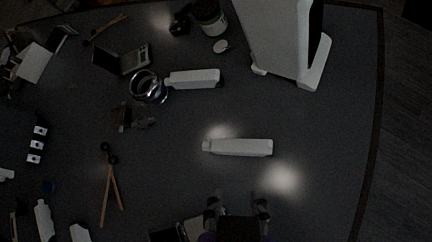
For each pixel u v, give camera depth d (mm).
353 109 403
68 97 703
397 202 956
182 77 498
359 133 388
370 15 437
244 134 465
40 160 676
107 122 603
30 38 1003
